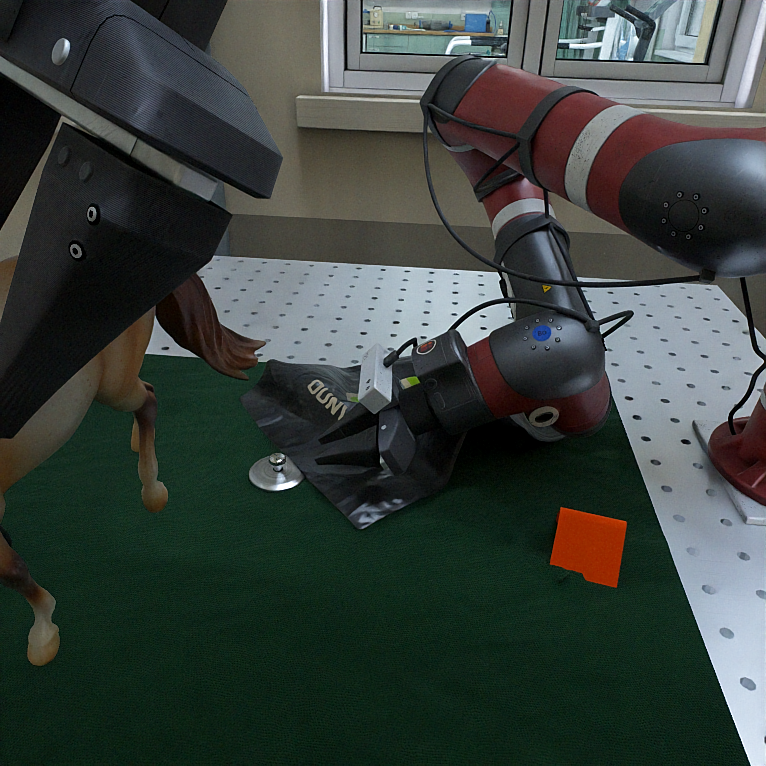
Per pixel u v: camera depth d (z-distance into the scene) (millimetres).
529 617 602
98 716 509
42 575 631
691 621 602
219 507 720
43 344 160
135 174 134
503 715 518
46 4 150
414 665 555
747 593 634
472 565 656
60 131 152
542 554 669
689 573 655
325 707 520
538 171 709
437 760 486
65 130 150
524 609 610
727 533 707
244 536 683
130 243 142
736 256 568
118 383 233
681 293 1303
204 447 817
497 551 673
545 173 699
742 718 522
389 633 583
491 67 790
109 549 663
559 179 684
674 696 536
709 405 935
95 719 507
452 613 604
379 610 605
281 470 767
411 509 726
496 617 601
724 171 554
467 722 512
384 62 2145
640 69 2082
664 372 1017
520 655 566
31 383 170
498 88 752
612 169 623
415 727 508
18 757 480
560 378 635
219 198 2155
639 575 650
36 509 711
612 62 2081
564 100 683
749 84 1995
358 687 536
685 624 599
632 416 907
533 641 579
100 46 132
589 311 793
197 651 562
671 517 727
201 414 881
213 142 138
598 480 779
